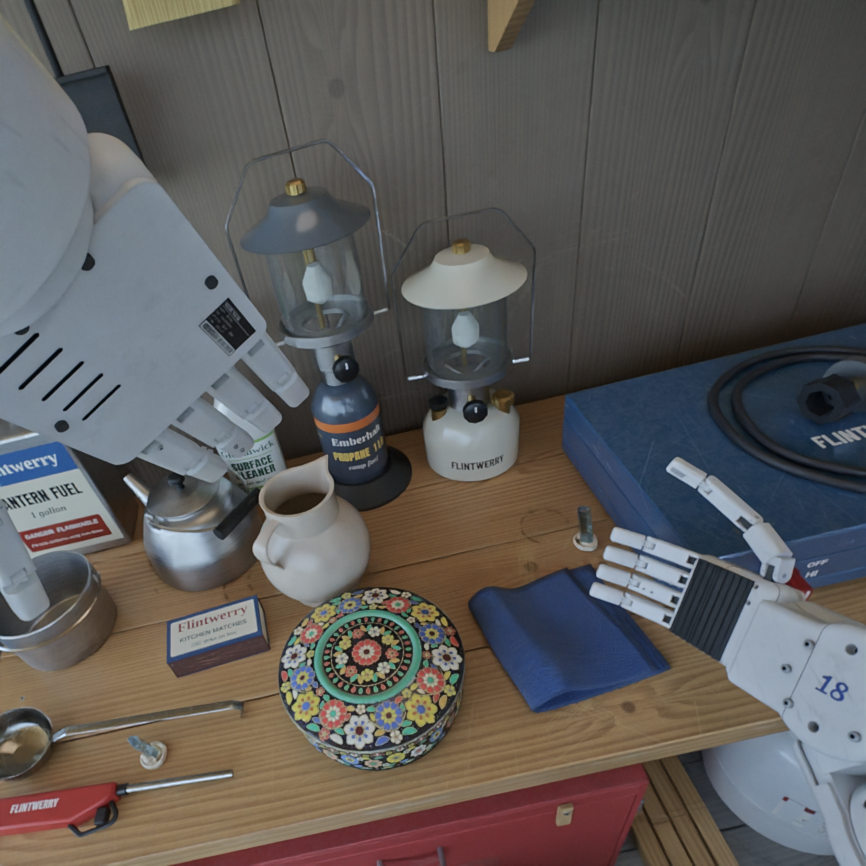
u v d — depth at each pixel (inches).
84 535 35.31
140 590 33.37
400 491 34.92
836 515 23.25
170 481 30.60
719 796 46.08
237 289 7.55
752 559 23.22
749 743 41.00
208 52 25.51
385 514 34.09
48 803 24.22
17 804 24.45
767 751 39.88
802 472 24.71
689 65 28.28
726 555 22.88
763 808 41.70
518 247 33.05
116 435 8.17
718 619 19.21
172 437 9.92
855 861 13.43
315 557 26.62
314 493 29.19
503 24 24.53
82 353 6.71
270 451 34.06
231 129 27.50
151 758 25.45
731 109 29.88
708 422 28.53
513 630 25.36
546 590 27.61
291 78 26.51
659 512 25.14
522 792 35.13
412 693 22.44
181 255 6.57
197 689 27.85
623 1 26.28
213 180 28.80
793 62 28.79
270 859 35.06
